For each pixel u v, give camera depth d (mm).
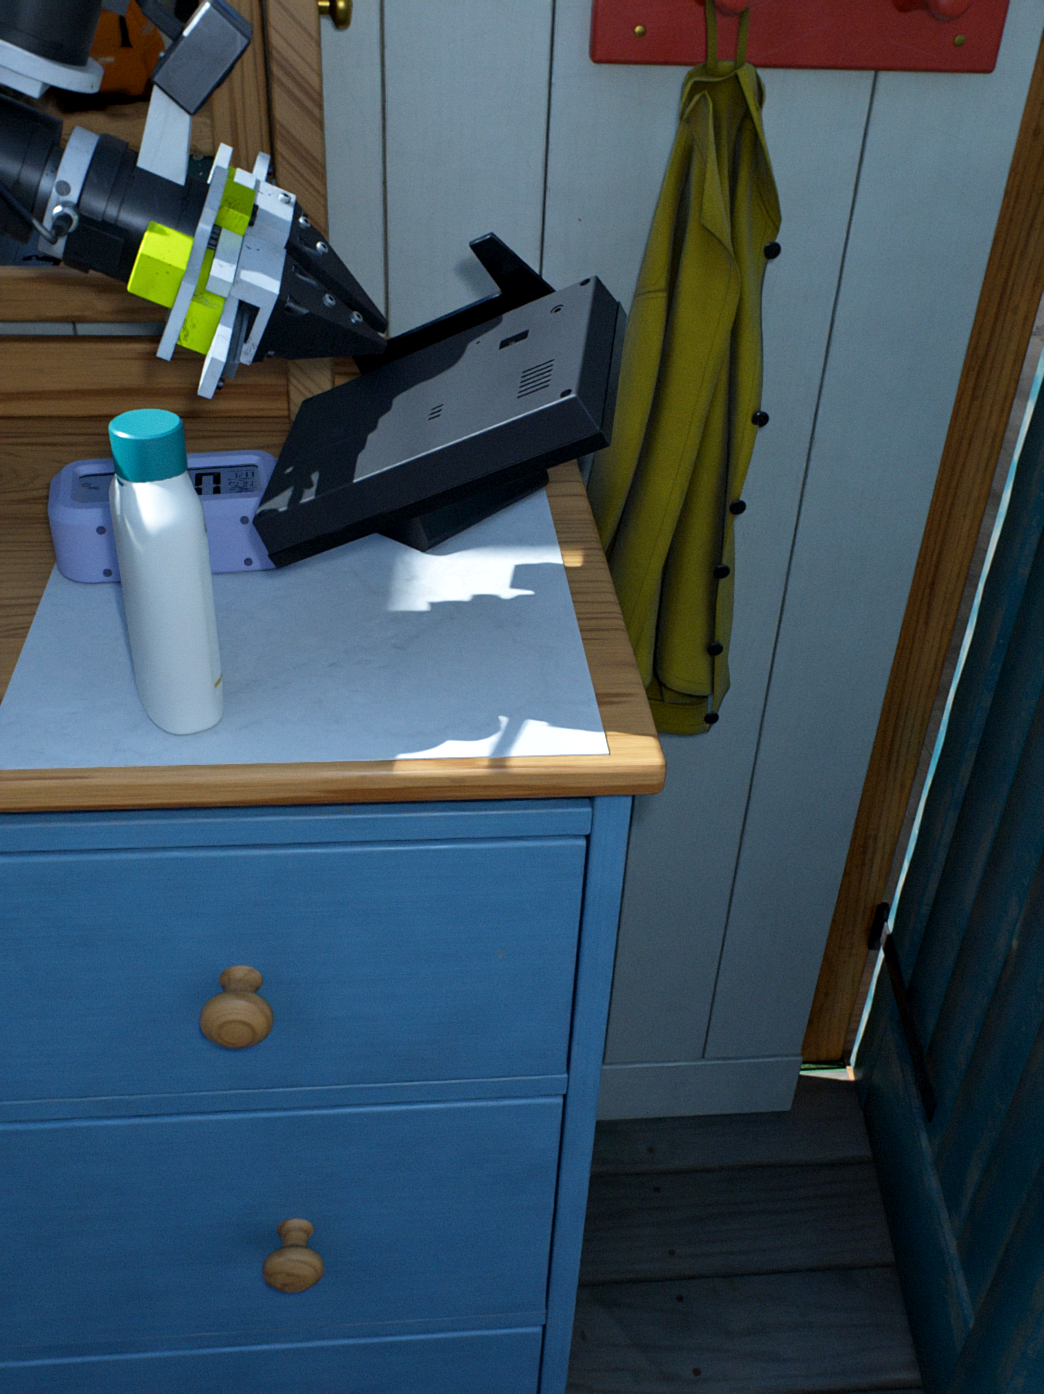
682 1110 1499
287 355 638
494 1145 832
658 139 913
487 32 865
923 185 947
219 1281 887
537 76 883
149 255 569
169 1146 804
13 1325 894
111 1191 823
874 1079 1463
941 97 914
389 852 688
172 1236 855
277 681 693
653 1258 1363
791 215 950
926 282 987
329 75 871
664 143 914
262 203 652
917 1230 1288
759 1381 1263
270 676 696
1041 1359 1021
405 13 855
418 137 898
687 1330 1301
